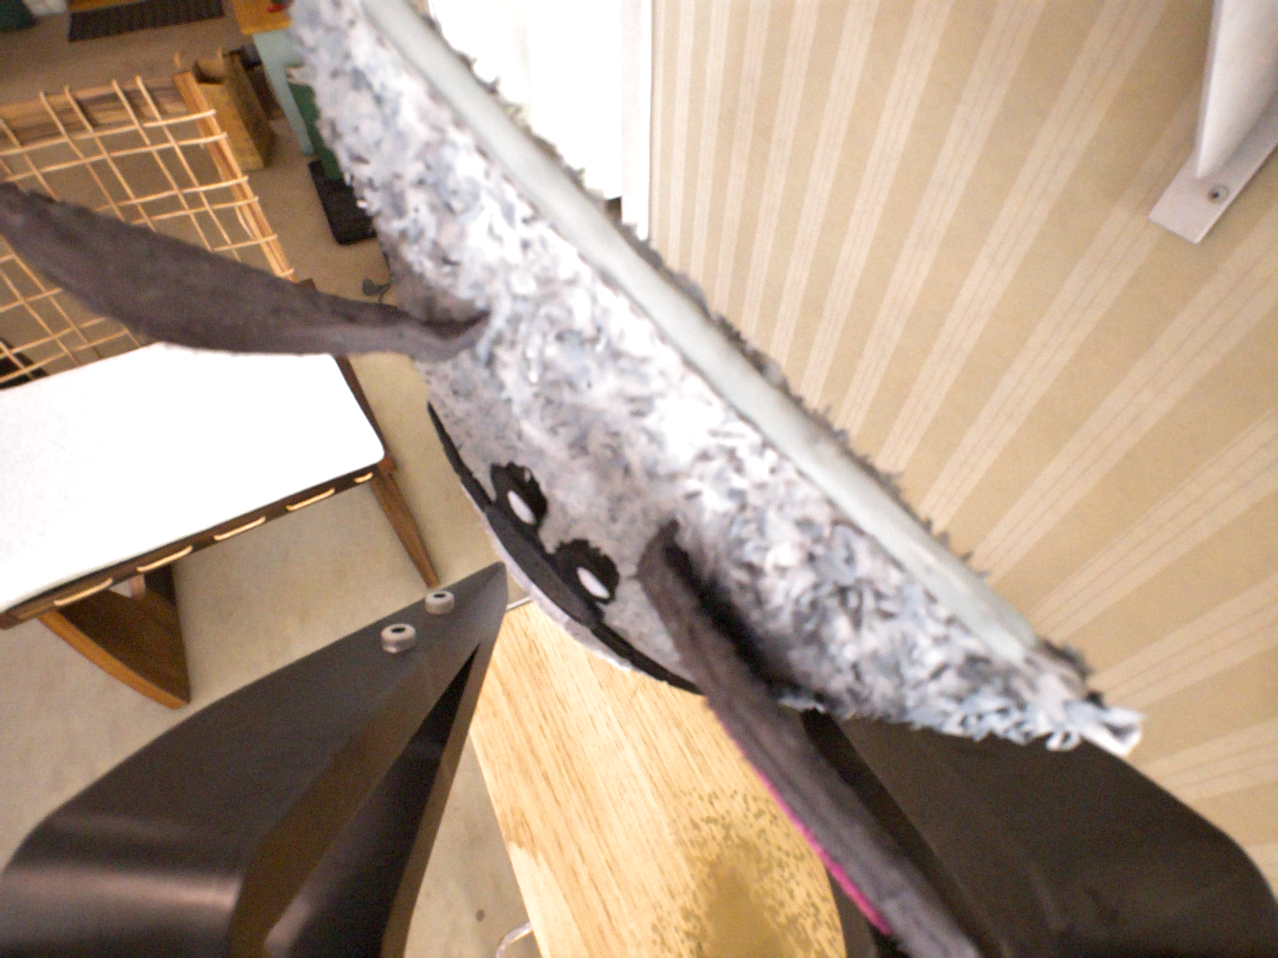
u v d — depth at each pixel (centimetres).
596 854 39.9
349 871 8.2
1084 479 35.9
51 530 89.6
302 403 103.9
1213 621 32.3
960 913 8.0
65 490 93.8
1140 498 33.4
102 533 89.6
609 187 209.5
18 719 120.4
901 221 41.1
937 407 44.2
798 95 45.5
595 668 47.2
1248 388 27.3
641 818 41.1
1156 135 27.0
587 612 6.8
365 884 8.1
